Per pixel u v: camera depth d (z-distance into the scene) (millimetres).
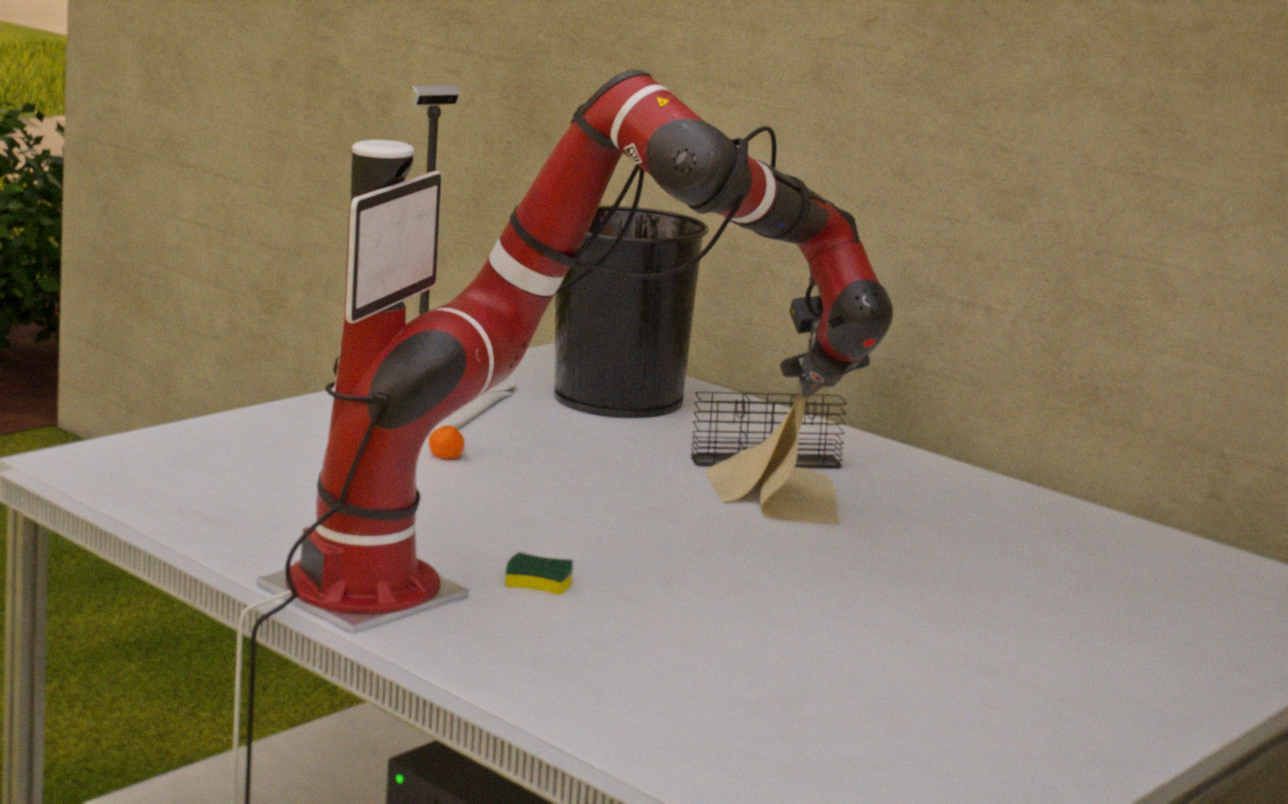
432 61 4755
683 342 3603
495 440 3399
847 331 2843
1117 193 3527
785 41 4018
